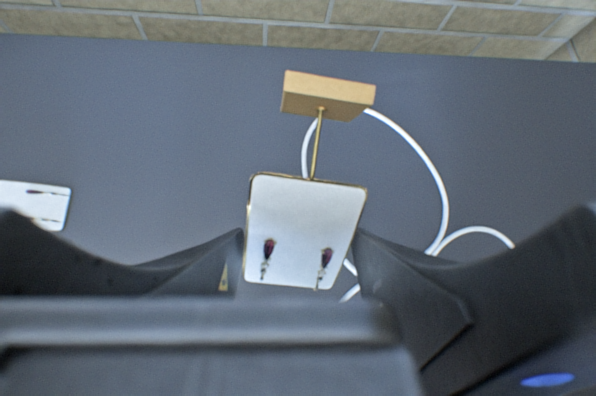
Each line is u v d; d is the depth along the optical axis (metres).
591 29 0.617
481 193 0.390
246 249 0.139
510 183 0.401
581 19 0.611
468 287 0.053
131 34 0.579
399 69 0.434
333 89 0.102
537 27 0.624
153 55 0.387
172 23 0.561
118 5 0.520
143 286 0.058
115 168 0.338
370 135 0.394
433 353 0.066
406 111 0.413
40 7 0.515
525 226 0.385
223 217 0.338
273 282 0.156
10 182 0.299
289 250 0.138
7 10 0.516
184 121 0.366
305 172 0.361
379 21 0.586
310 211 0.125
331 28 0.595
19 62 0.361
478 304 0.051
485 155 0.409
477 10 0.575
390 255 0.090
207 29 0.579
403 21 0.589
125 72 0.375
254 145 0.369
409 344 0.079
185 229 0.328
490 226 0.378
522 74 0.462
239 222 0.338
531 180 0.407
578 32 0.642
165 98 0.372
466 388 0.056
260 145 0.370
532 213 0.392
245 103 0.384
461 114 0.424
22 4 0.508
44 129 0.341
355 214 0.126
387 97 0.416
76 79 0.364
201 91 0.381
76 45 0.377
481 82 0.447
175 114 0.367
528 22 0.610
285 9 0.548
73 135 0.343
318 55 0.422
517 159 0.414
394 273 0.087
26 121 0.341
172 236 0.325
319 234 0.132
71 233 0.312
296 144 0.377
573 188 0.412
